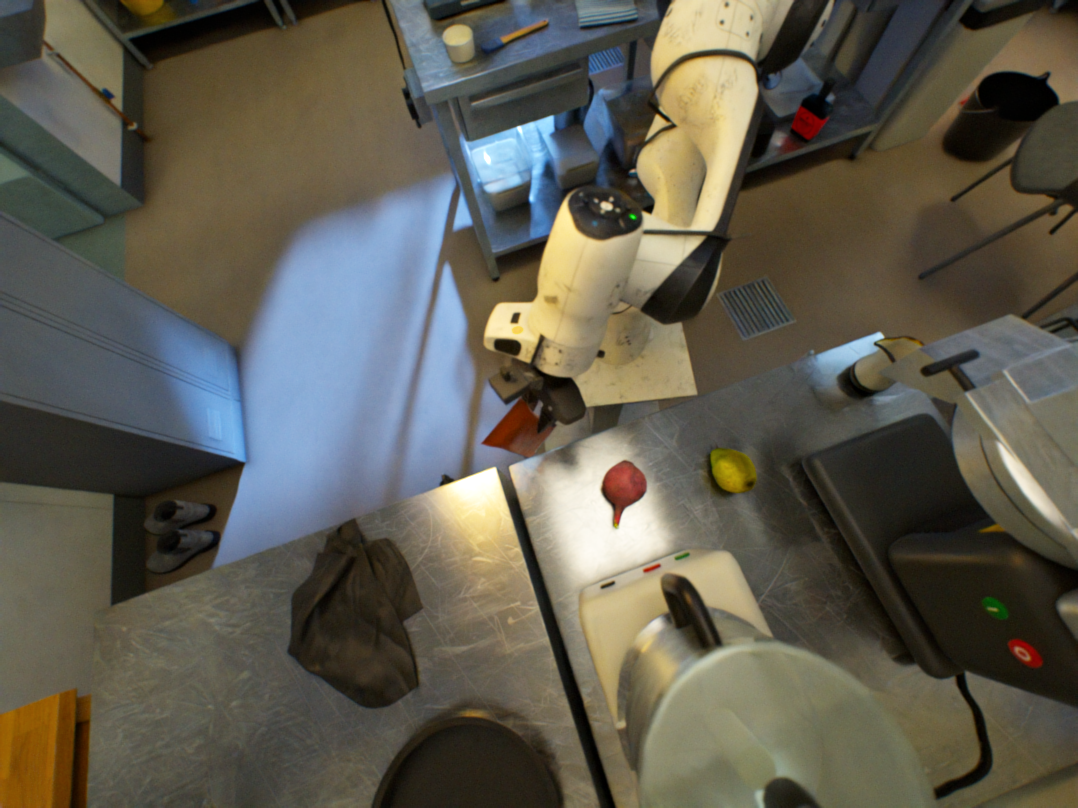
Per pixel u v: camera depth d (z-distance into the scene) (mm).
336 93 2491
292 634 634
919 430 656
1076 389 353
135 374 1375
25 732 800
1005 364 436
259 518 1659
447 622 666
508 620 661
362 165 2275
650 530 681
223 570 718
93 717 657
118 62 2502
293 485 1695
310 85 2532
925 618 549
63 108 2007
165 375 1489
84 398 1191
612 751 587
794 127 1844
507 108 1232
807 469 666
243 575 713
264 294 2029
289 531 1633
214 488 1715
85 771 838
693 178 621
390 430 1745
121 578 1529
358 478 1685
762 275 1868
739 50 403
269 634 679
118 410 1276
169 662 676
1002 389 400
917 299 1775
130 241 2207
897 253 1857
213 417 1637
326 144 2350
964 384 410
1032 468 374
